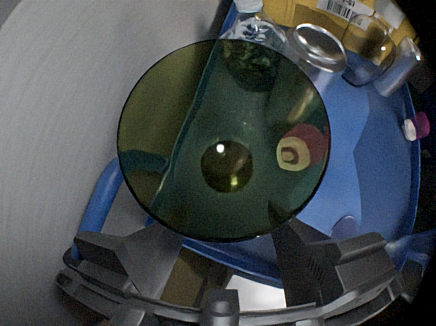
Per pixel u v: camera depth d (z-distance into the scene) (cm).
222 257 18.5
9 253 8.6
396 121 10.7
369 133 14.1
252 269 16.5
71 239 17.0
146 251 6.9
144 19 15.6
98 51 12.8
